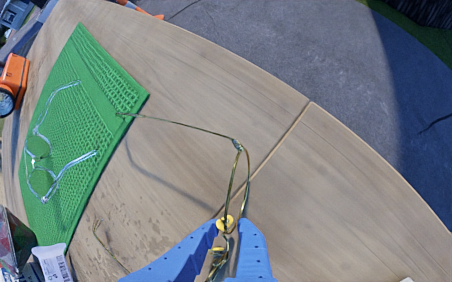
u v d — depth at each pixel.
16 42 1.422
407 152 0.716
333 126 0.116
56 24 0.432
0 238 0.171
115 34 0.230
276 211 0.122
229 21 1.247
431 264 0.064
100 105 0.207
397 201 0.090
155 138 0.168
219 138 0.145
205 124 0.151
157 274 0.065
